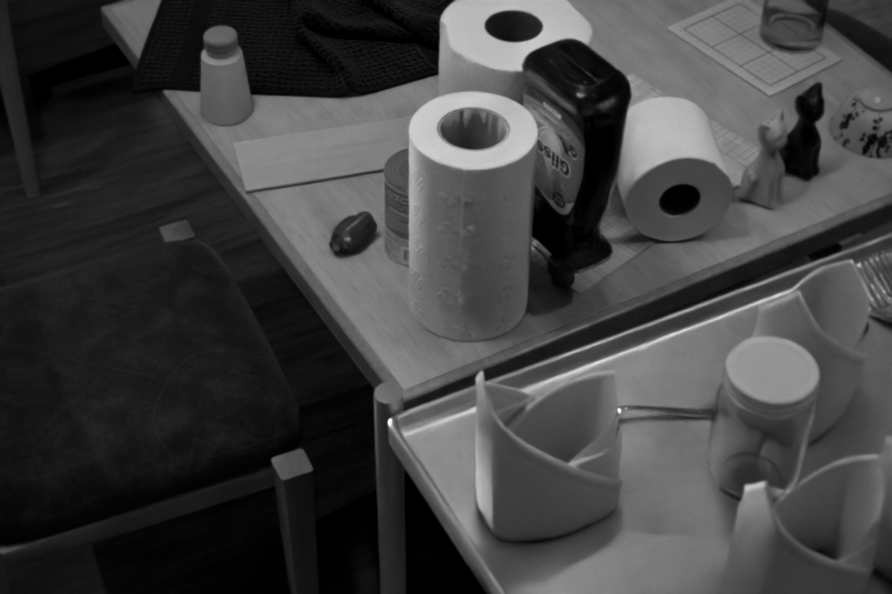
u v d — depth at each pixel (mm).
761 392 1251
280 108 1929
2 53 2710
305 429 2533
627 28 2057
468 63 1616
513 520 1290
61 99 3157
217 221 2890
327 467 2477
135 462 1865
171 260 2098
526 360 1647
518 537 1305
